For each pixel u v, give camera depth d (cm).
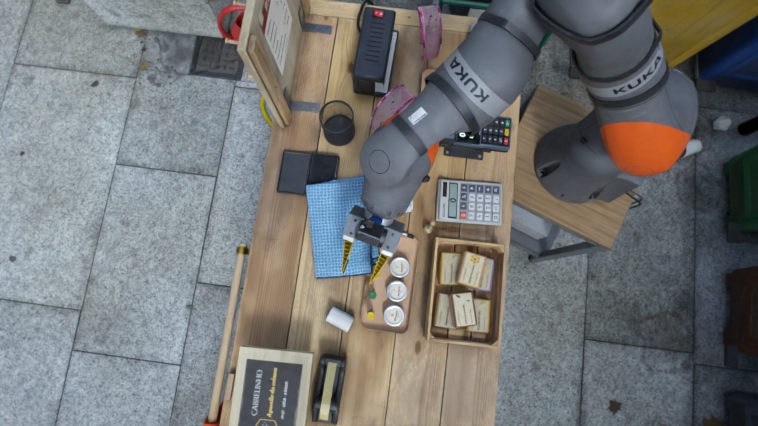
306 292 105.8
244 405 92.8
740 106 198.8
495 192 108.2
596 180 114.5
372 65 104.9
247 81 200.9
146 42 204.1
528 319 182.8
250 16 77.4
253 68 82.5
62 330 182.0
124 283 185.3
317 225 107.6
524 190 128.3
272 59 93.4
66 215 190.3
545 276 185.8
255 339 103.9
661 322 182.5
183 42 204.1
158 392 177.8
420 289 105.9
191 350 180.7
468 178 110.5
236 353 103.4
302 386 93.5
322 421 98.8
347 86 114.8
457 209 107.8
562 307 183.6
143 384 178.4
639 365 179.5
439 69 74.9
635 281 185.4
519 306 183.7
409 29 117.5
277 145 112.0
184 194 191.8
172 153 194.9
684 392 177.7
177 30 201.3
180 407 176.9
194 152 195.0
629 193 128.1
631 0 58.0
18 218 190.0
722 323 182.4
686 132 86.3
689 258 187.1
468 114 72.4
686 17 152.4
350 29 117.5
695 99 87.3
